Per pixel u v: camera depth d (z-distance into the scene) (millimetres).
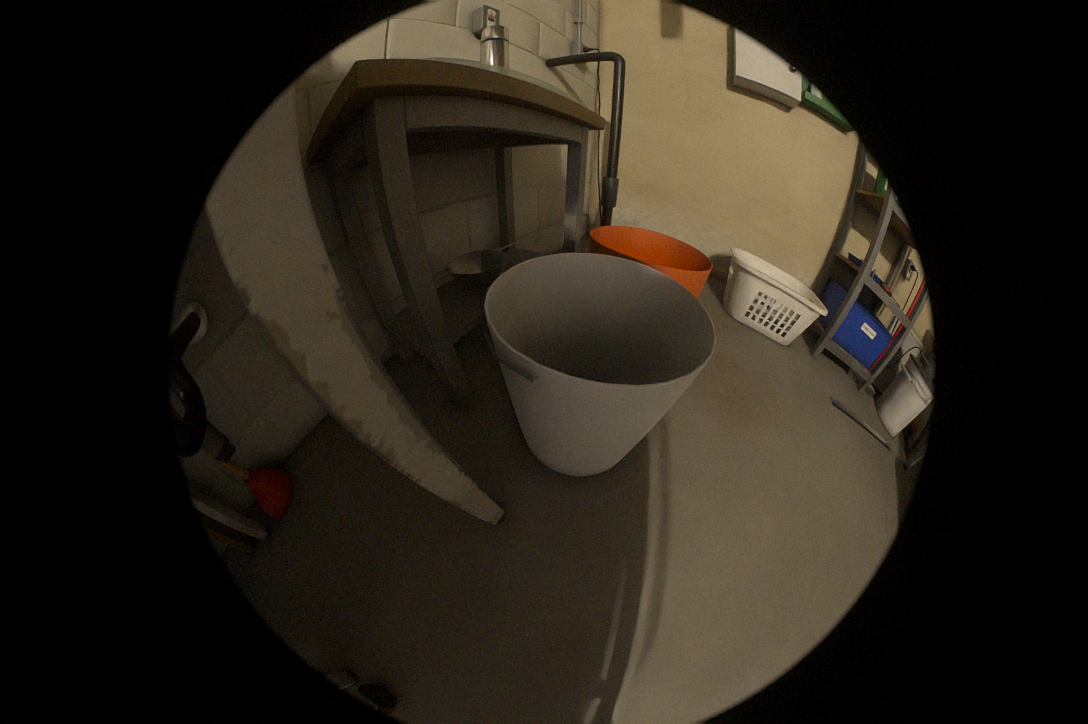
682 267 526
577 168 469
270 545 175
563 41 348
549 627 222
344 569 225
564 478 407
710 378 580
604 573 287
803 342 753
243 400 218
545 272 367
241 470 173
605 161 1001
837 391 535
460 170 508
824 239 543
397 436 102
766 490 349
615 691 121
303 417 387
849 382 571
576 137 389
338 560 233
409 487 371
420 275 281
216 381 144
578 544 324
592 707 98
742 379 579
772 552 249
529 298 376
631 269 361
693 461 420
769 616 149
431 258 595
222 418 160
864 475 267
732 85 333
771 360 645
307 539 235
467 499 203
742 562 256
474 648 183
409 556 281
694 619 202
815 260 643
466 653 173
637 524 343
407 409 104
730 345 687
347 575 219
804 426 448
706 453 430
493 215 713
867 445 334
